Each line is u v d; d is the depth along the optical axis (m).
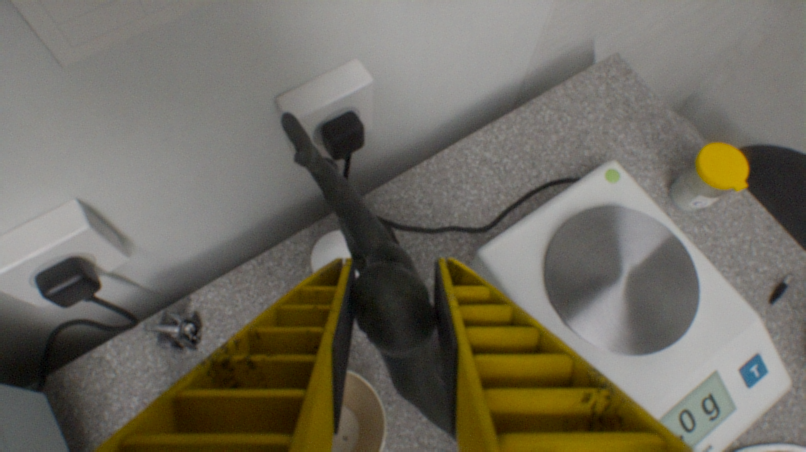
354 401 0.565
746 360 0.566
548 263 0.565
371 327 0.149
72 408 0.569
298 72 0.502
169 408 0.095
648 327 0.546
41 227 0.456
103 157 0.449
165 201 0.545
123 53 0.381
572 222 0.583
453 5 0.554
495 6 0.600
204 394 0.096
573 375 0.110
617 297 0.556
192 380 0.101
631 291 0.559
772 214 1.076
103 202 0.494
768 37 1.292
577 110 0.725
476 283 0.155
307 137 0.168
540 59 0.775
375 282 0.148
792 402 0.603
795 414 0.598
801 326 0.634
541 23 0.691
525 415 0.097
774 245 0.668
